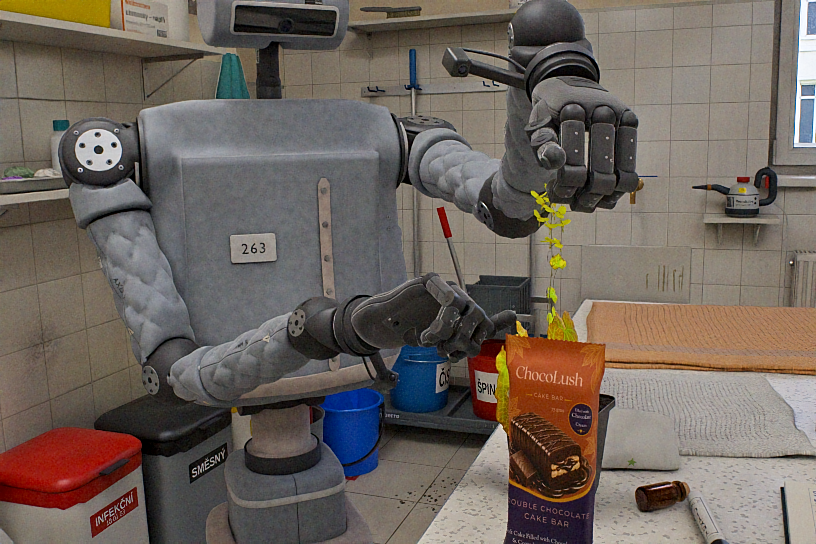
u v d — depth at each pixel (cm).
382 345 79.4
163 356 102.3
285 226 112.5
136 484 179.1
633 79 319.8
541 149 55.5
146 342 102.6
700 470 79.9
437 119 126.3
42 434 183.5
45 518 160.4
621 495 74.9
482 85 341.2
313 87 371.2
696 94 312.3
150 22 197.2
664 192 323.2
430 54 348.3
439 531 69.0
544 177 85.9
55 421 196.0
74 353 201.5
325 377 116.0
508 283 315.6
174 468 187.3
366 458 282.9
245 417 218.9
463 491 76.8
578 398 56.0
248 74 347.3
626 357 117.8
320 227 114.5
